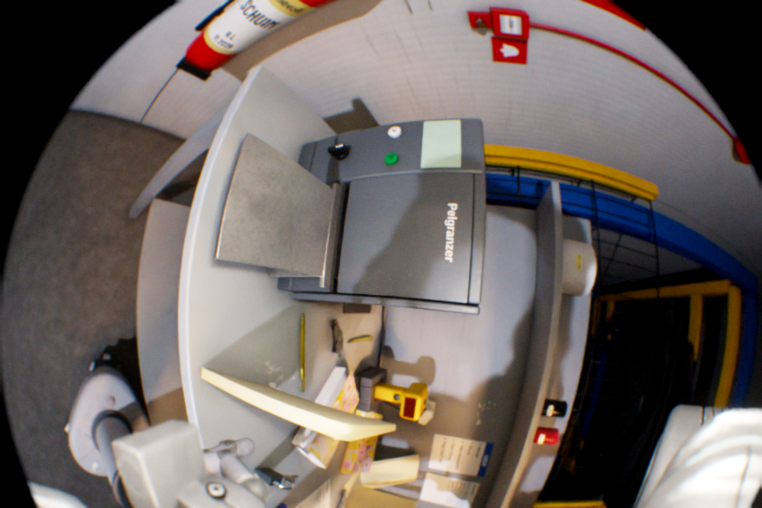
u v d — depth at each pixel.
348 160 0.288
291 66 0.385
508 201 0.776
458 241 0.254
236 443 0.118
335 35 0.284
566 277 0.491
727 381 0.389
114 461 0.245
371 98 0.591
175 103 0.339
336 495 0.593
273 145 0.259
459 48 0.320
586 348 7.431
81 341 0.359
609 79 0.198
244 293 0.284
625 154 0.476
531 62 0.293
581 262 0.462
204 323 0.230
